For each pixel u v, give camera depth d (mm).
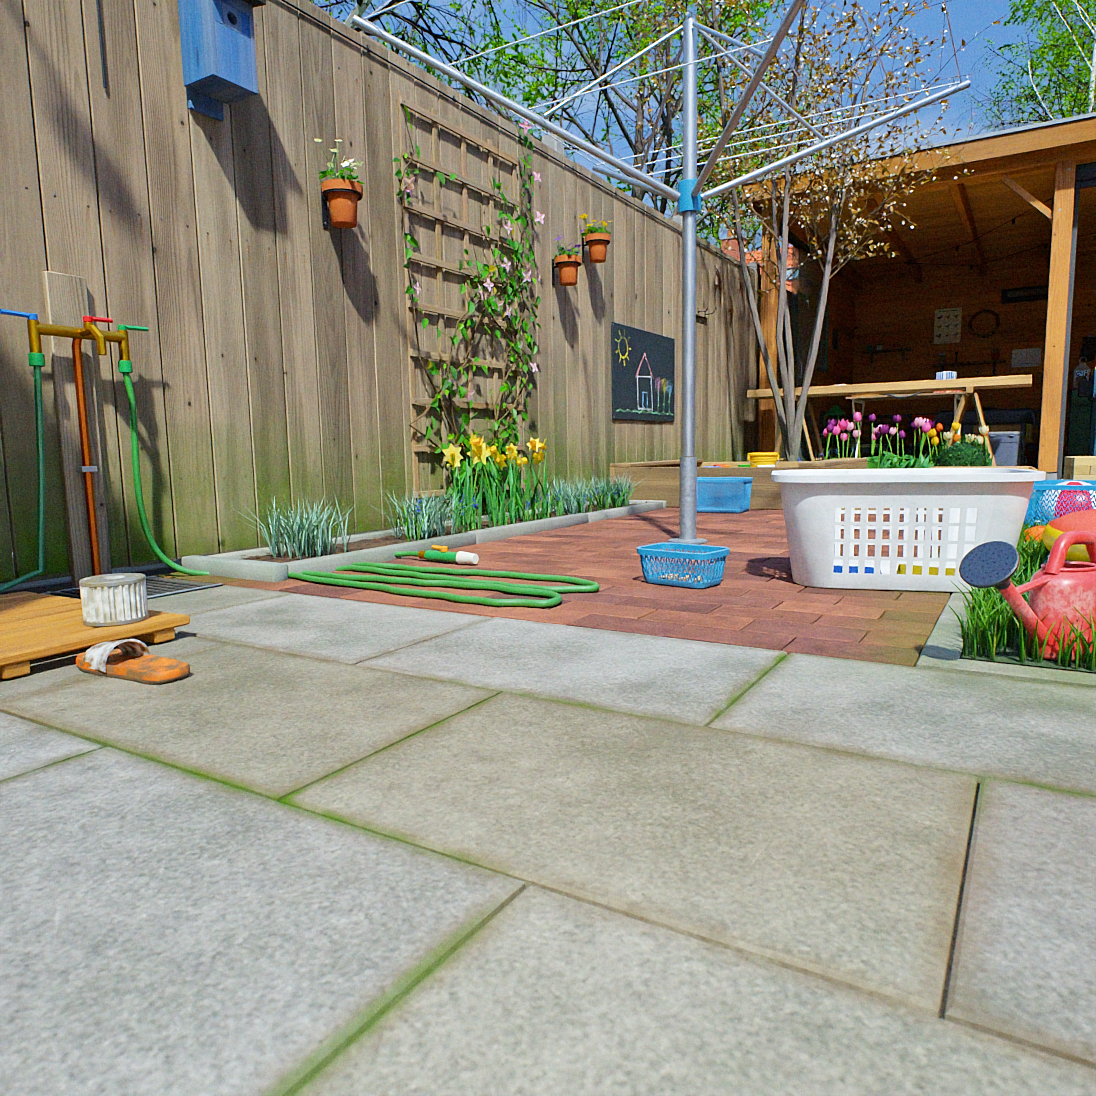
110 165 2091
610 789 796
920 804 750
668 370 5293
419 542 2585
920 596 1748
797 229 7388
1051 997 488
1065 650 1185
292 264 2613
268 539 2438
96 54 2046
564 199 4065
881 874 630
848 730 944
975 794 794
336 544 2704
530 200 3797
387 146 2961
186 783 828
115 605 1387
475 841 695
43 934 570
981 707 1016
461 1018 479
